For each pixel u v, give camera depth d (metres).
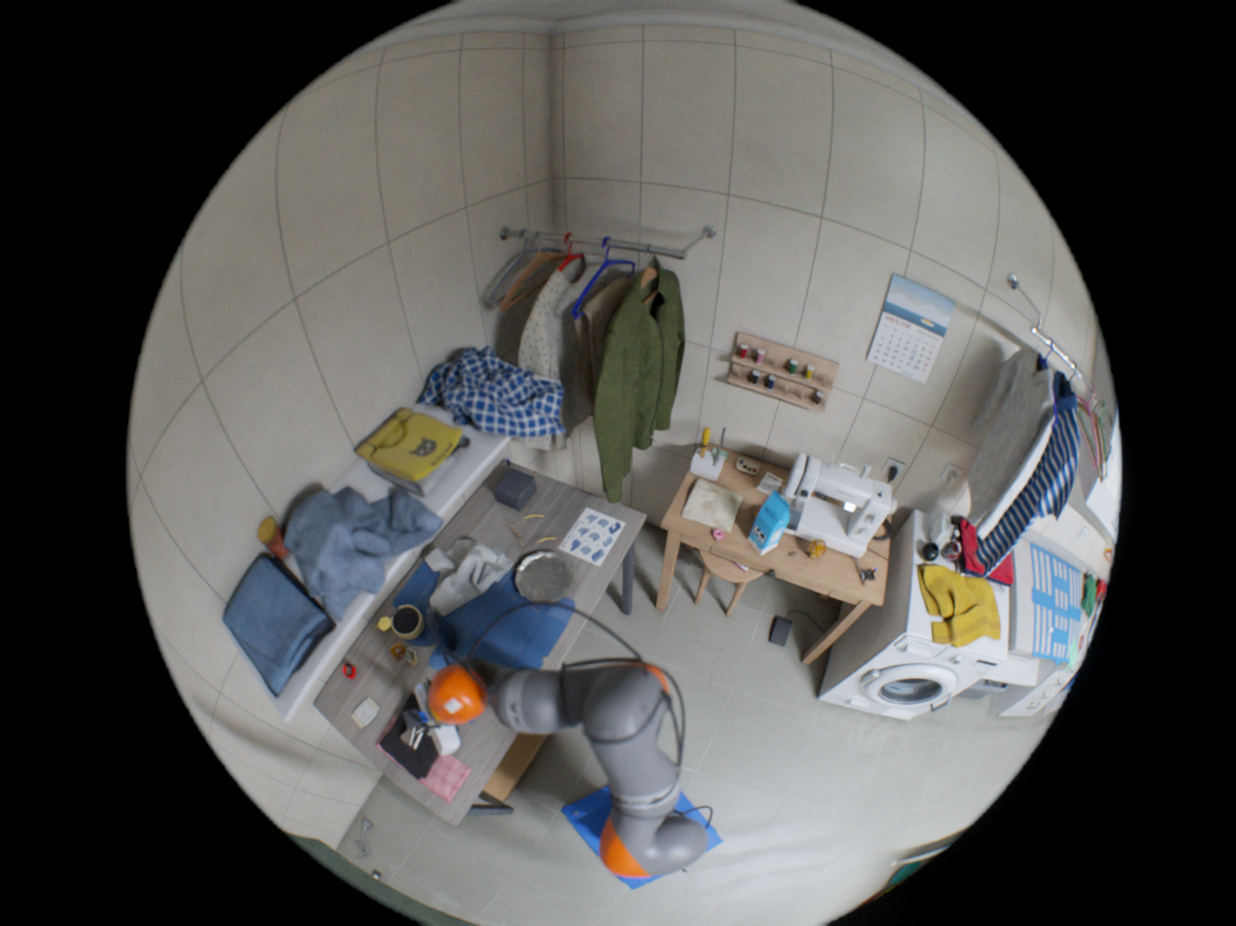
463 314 1.289
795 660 1.957
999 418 0.994
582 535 1.552
